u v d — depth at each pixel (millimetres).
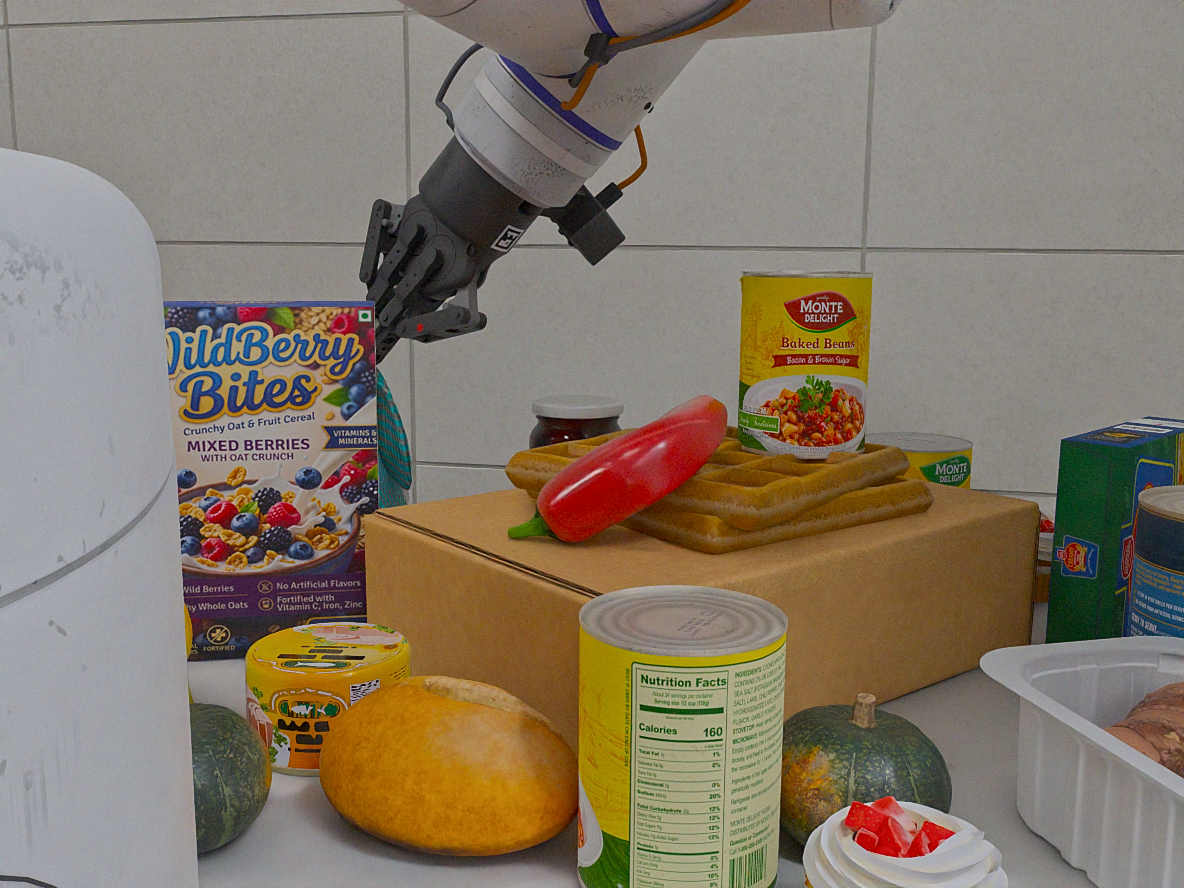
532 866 451
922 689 633
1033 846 469
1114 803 428
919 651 625
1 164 110
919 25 942
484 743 451
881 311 985
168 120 1094
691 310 1019
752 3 543
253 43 1064
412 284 786
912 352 985
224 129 1084
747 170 989
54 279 110
